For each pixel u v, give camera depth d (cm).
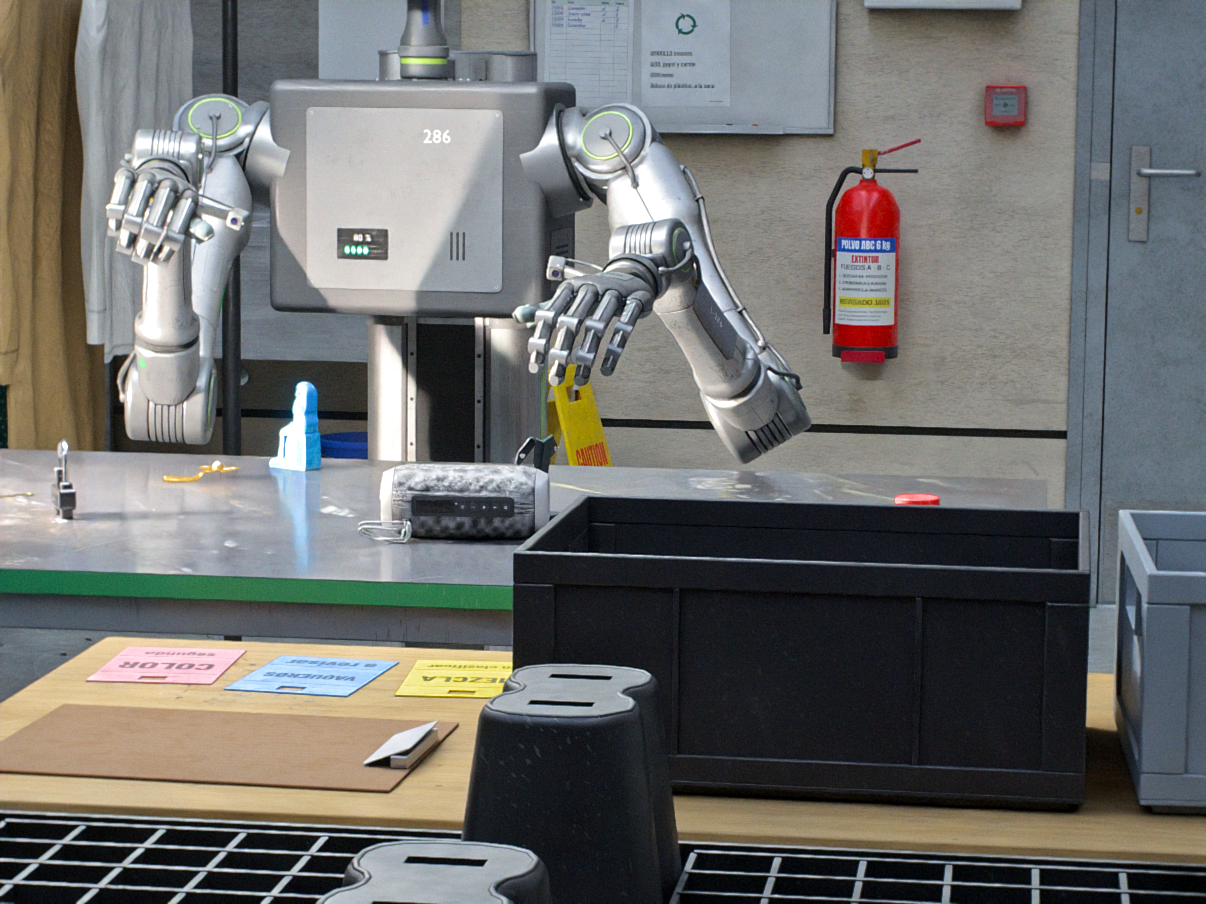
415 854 142.6
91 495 330.4
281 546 297.3
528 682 182.3
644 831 174.7
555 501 329.6
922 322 727.0
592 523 244.4
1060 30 714.3
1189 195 714.8
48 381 509.3
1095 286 719.9
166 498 328.7
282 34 739.1
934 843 204.5
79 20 519.1
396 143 384.7
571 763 172.7
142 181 328.9
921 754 213.3
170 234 326.9
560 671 185.7
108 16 489.7
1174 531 238.3
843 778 213.9
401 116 384.1
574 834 172.7
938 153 721.6
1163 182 715.3
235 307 513.6
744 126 718.5
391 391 409.8
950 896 183.4
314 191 387.8
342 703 246.1
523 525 300.5
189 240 352.3
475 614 278.3
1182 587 209.6
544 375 411.8
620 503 243.7
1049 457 726.9
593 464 669.3
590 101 730.0
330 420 749.5
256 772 220.8
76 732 233.2
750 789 216.0
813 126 723.6
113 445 754.3
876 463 732.7
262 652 266.9
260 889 184.2
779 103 724.0
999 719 212.1
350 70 726.8
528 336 406.1
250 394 751.4
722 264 731.8
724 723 215.1
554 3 728.3
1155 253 717.5
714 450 737.6
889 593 211.8
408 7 388.5
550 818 172.8
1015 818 210.9
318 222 388.2
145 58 509.5
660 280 327.8
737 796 216.4
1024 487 344.6
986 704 212.2
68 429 515.3
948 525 240.0
